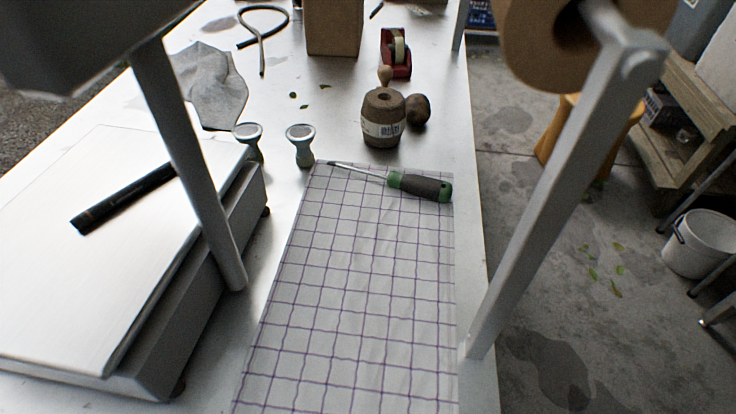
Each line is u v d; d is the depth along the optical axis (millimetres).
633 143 1905
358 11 868
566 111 1812
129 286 375
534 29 258
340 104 799
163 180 474
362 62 927
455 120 771
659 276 1598
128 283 378
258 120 752
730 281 1591
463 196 624
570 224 1782
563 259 1644
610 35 195
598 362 1344
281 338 453
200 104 760
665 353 1373
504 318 370
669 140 1930
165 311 380
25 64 187
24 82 196
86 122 732
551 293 1528
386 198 615
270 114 767
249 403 404
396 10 1159
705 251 1468
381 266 526
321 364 433
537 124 2327
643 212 1848
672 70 1772
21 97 2365
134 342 358
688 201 1607
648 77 183
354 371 429
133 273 385
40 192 458
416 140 723
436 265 530
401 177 612
